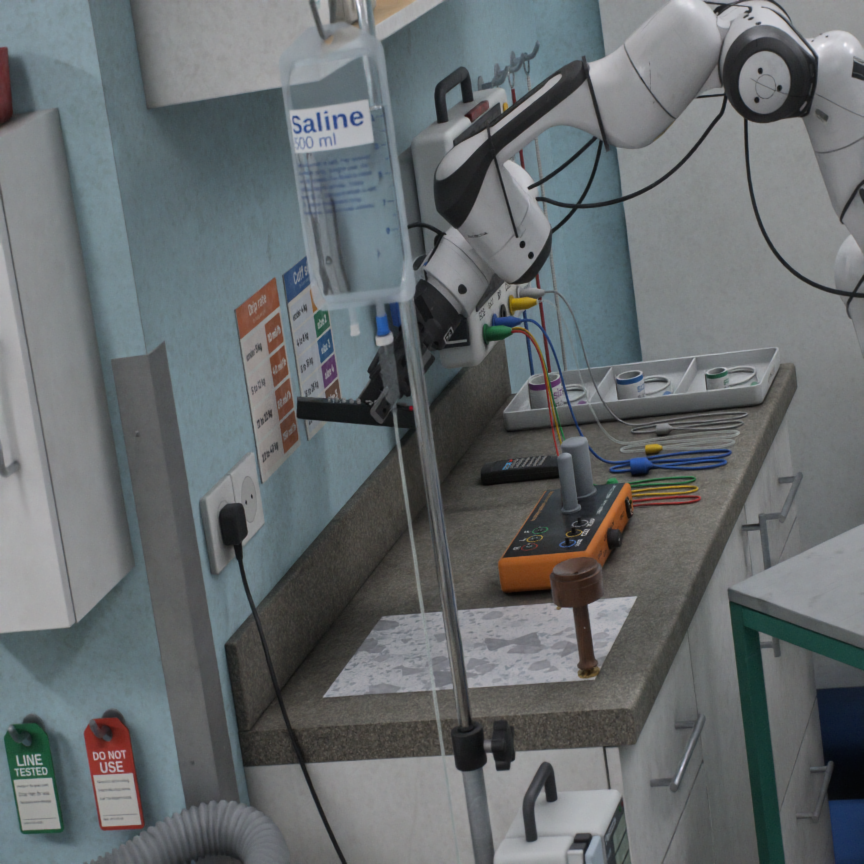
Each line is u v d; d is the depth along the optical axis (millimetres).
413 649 3207
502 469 3787
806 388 4553
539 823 2664
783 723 3894
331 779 3044
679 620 3148
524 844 2624
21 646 3048
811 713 4141
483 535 3577
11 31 2845
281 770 3064
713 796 3378
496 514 3654
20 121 2799
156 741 3018
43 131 2811
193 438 3002
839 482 4577
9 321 2724
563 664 3052
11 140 2736
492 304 3696
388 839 3038
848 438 4551
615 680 2973
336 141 2404
